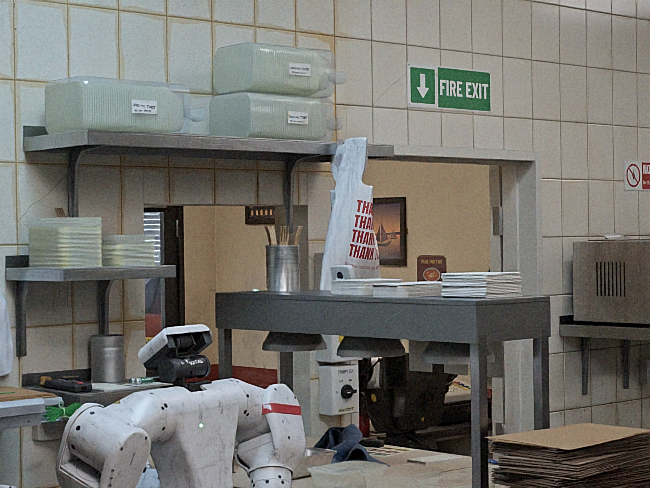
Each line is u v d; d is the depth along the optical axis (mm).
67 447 2582
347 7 4149
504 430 4855
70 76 3497
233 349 8415
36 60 3431
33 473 3418
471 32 4527
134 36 3629
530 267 4763
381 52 4244
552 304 4799
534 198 4746
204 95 3784
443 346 2934
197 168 3767
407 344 7318
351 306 3060
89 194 3532
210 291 8504
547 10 4792
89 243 3258
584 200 4926
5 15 3374
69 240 3219
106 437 2528
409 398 5227
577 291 4779
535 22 4747
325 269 3575
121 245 3324
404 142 4309
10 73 3382
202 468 2688
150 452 2712
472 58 4529
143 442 2556
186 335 2764
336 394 4025
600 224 4988
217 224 8515
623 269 4636
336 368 4026
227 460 2752
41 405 3068
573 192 4883
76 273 3191
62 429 3439
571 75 4880
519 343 4795
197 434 2689
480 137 4550
